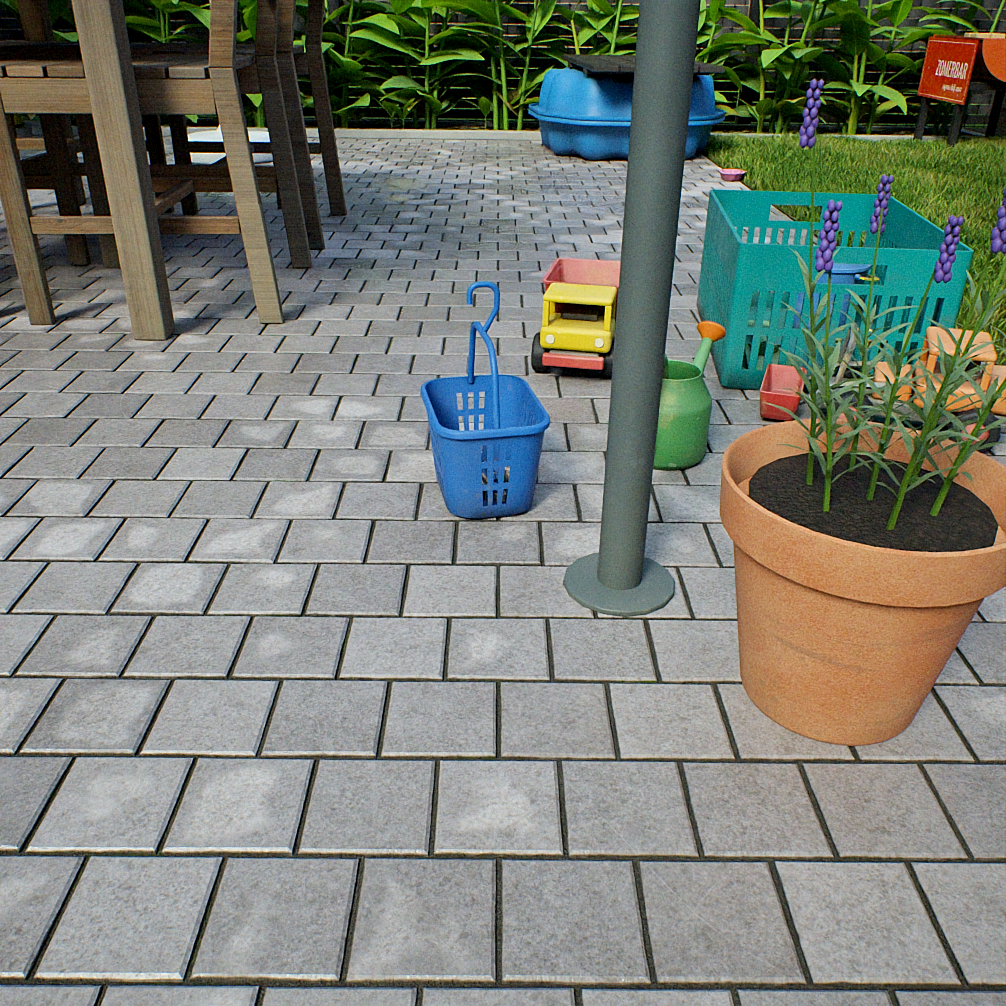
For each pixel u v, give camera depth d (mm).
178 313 1837
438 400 1186
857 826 700
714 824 700
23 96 1571
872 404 1317
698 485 1205
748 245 1389
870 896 644
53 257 2226
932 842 688
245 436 1318
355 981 587
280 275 2104
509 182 3255
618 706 817
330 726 790
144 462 1240
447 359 1615
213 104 1592
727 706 819
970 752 777
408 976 589
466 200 2958
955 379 631
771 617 740
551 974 590
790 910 636
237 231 1698
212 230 1695
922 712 815
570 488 1186
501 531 1087
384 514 1121
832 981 589
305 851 675
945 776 746
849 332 1378
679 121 751
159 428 1340
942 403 710
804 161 3582
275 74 1965
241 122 1606
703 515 1127
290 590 973
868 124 4422
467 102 4642
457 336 1731
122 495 1156
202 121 4619
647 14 719
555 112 3717
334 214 2704
